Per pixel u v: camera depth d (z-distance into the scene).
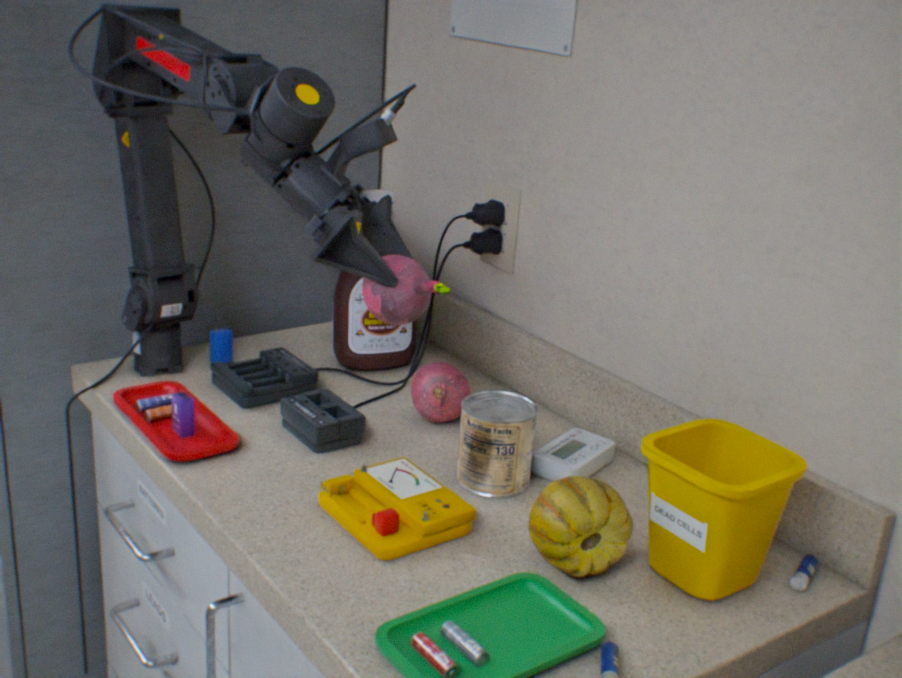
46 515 1.439
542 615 0.897
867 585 0.974
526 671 0.811
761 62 1.004
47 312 1.344
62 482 1.437
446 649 0.845
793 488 1.023
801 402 1.030
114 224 1.357
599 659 0.852
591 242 1.235
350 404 1.287
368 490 1.053
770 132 1.008
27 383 1.360
